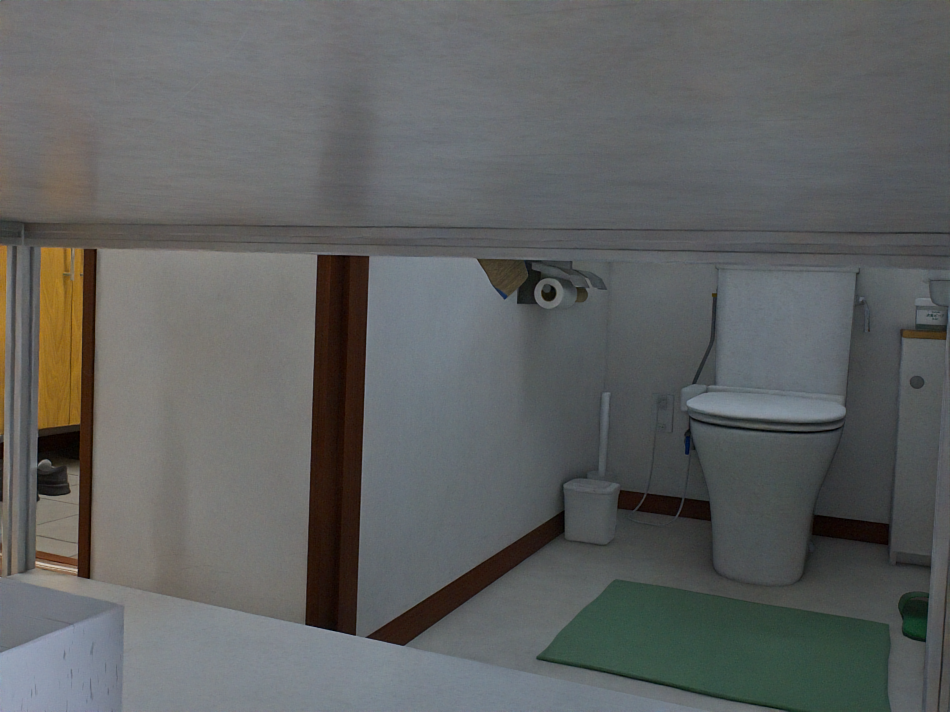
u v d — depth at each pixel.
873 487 2.681
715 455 2.184
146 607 1.253
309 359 1.443
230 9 0.256
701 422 2.219
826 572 2.362
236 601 1.515
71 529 2.468
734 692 1.595
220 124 0.443
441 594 1.906
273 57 0.308
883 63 0.284
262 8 0.254
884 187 0.570
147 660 1.079
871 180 0.542
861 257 0.903
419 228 1.093
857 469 2.697
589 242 1.019
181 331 1.545
